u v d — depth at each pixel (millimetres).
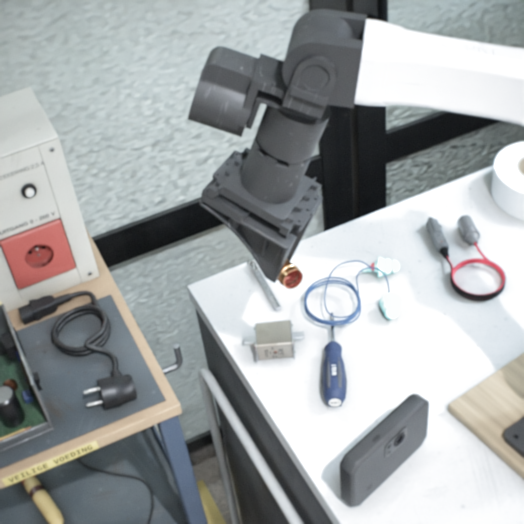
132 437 1359
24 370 978
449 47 665
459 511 893
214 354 1245
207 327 1217
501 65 654
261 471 1126
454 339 1087
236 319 1160
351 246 1251
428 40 671
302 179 822
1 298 1090
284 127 719
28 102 1061
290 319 1149
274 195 779
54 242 1069
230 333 1141
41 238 1056
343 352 1092
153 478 1292
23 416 942
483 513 887
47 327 1074
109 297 1105
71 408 965
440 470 937
